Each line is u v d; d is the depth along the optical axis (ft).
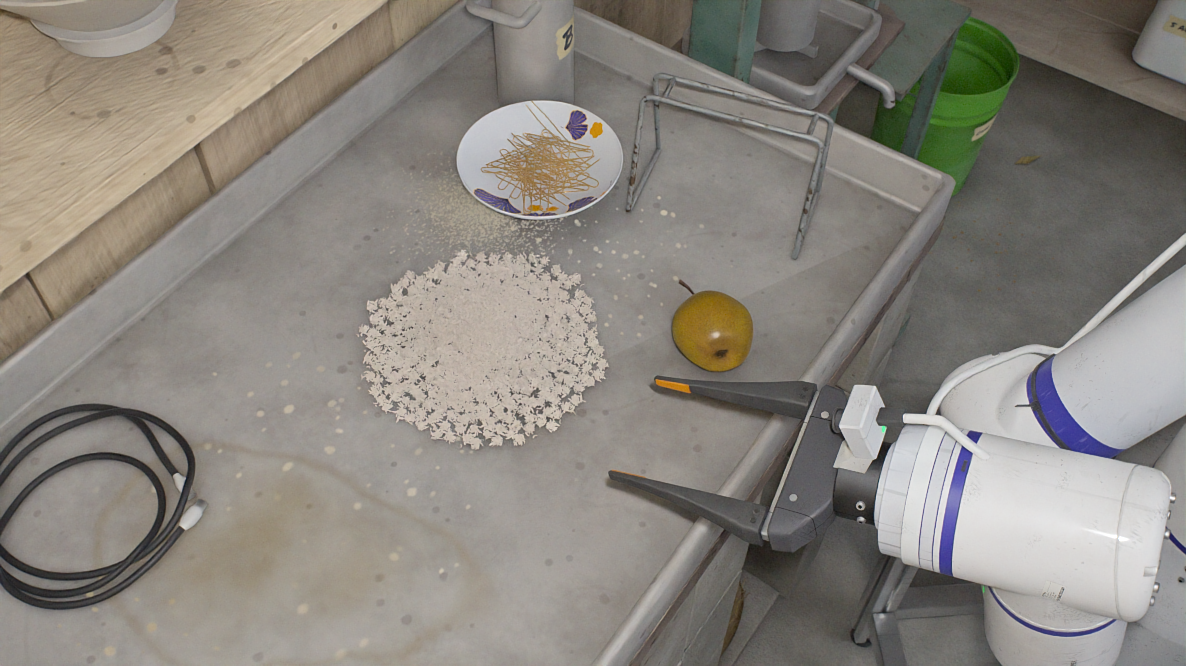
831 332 3.854
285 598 3.249
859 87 8.781
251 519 3.398
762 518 2.628
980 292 7.562
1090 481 2.357
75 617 3.206
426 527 3.391
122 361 3.739
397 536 3.372
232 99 2.423
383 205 4.178
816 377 3.517
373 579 3.288
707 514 2.706
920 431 2.562
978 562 2.430
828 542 6.440
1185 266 2.588
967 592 5.780
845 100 8.689
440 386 3.637
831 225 4.150
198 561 3.314
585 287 3.957
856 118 8.569
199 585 3.269
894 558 5.263
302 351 3.774
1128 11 8.178
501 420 3.587
